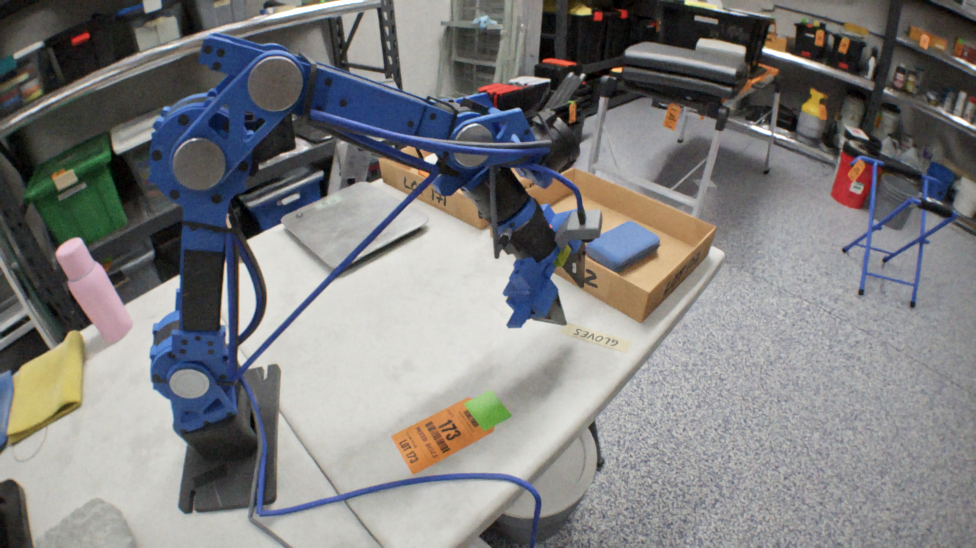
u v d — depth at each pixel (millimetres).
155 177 278
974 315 1520
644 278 709
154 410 512
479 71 3034
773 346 1519
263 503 418
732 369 1451
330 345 616
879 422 1183
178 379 366
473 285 715
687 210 2330
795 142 3045
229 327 371
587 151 2980
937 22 2019
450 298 692
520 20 2617
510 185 468
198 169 286
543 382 558
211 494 415
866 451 1108
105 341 616
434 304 681
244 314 671
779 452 1169
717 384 1405
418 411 527
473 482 451
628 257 710
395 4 2521
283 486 441
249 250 355
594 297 683
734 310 1690
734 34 1892
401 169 937
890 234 2133
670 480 1147
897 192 2053
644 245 729
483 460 473
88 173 1284
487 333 630
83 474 415
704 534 1005
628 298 629
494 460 472
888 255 1856
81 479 409
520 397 540
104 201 1386
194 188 292
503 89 2361
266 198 1906
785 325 1602
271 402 522
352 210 876
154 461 449
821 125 2885
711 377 1431
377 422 514
